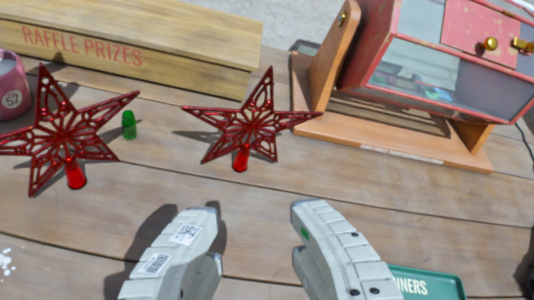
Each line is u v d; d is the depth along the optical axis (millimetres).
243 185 476
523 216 583
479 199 586
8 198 366
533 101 499
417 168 603
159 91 572
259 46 578
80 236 363
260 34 610
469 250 493
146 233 389
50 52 527
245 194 466
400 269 430
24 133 303
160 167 462
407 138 632
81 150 377
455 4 446
